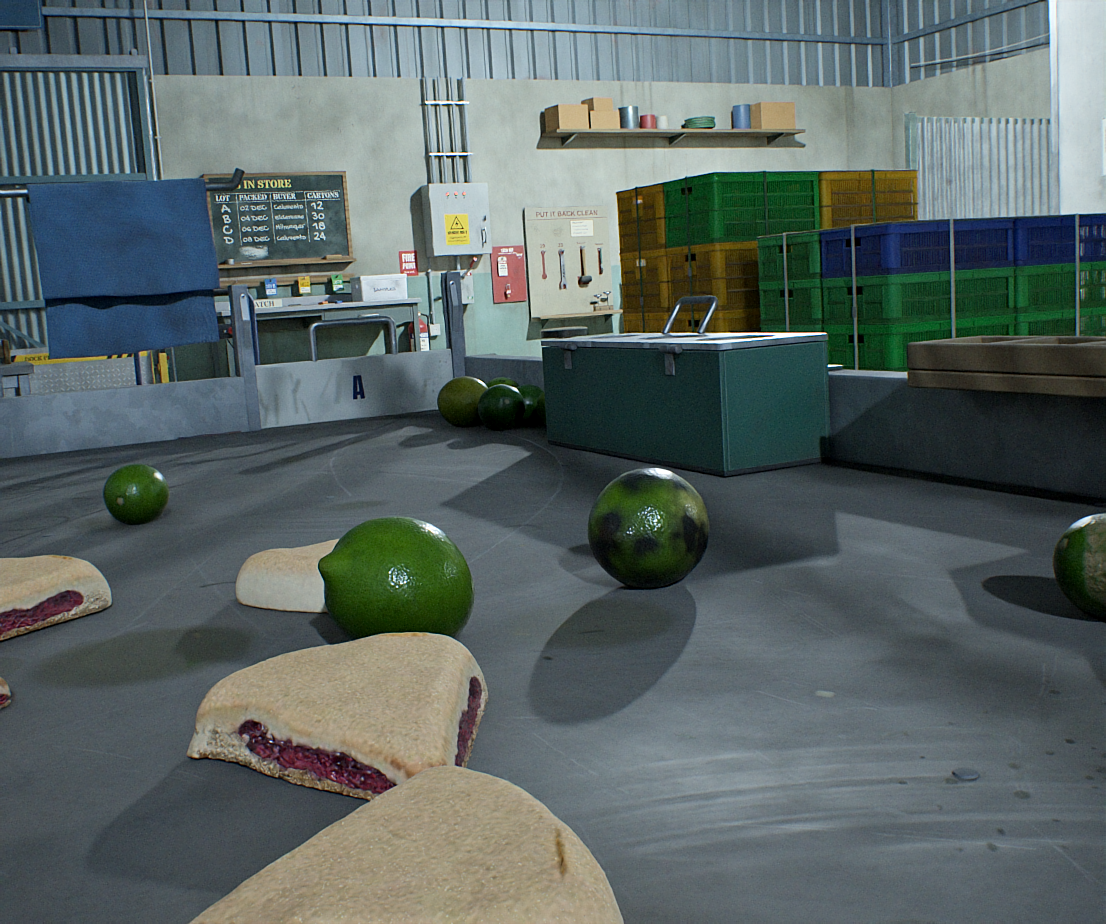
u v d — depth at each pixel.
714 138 10.546
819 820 0.327
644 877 0.302
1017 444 0.784
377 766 0.356
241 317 1.484
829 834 0.318
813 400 0.936
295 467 1.133
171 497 0.996
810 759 0.369
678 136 10.201
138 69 8.318
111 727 0.439
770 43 10.858
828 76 11.173
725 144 10.602
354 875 0.263
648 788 0.356
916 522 0.703
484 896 0.247
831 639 0.489
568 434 1.133
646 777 0.364
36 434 1.392
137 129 8.417
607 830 0.330
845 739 0.383
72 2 8.312
